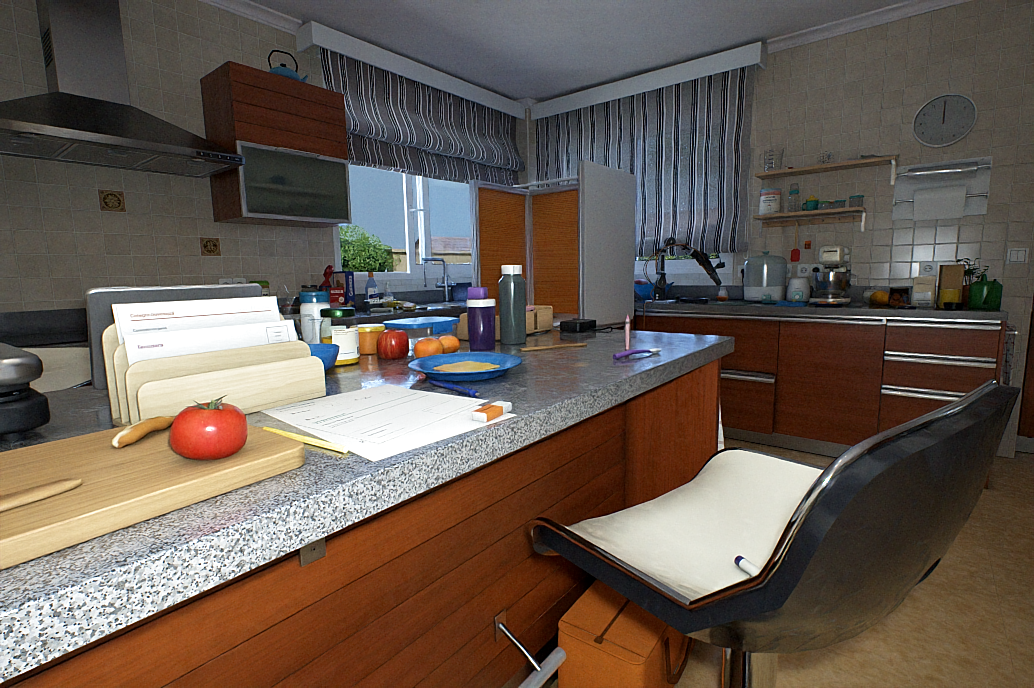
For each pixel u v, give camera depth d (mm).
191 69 2560
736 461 949
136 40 2379
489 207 3399
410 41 3200
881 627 1521
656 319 3397
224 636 668
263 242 2897
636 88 3757
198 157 2173
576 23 3009
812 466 864
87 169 2273
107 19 2144
